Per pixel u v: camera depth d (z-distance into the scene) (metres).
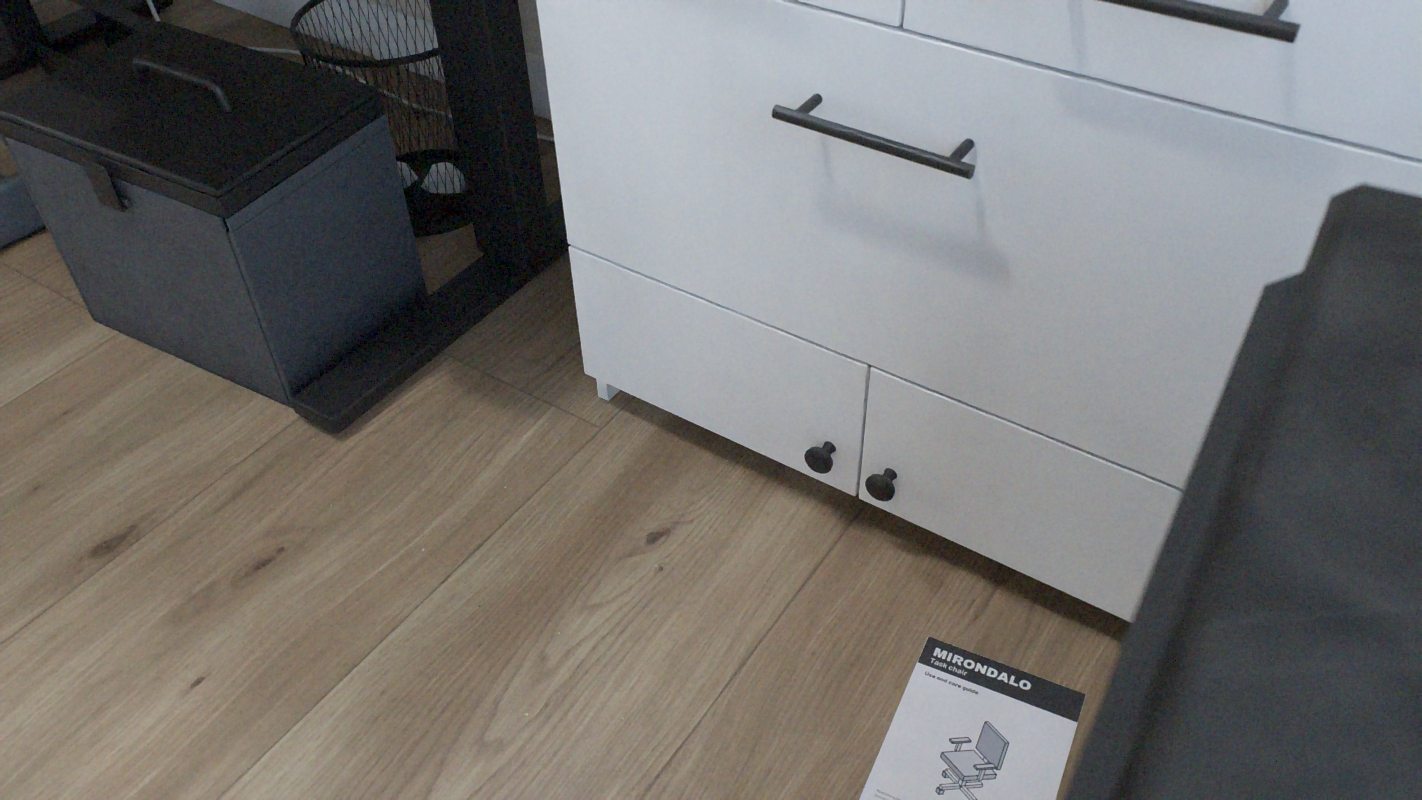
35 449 1.354
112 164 1.253
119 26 1.985
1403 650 0.289
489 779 1.041
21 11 1.930
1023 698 1.083
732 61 0.960
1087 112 0.812
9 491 1.308
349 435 1.357
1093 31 0.777
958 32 0.832
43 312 1.534
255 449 1.344
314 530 1.254
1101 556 1.051
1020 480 1.052
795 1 0.899
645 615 1.163
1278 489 0.327
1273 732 0.274
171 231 1.277
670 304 1.185
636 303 1.215
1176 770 0.268
